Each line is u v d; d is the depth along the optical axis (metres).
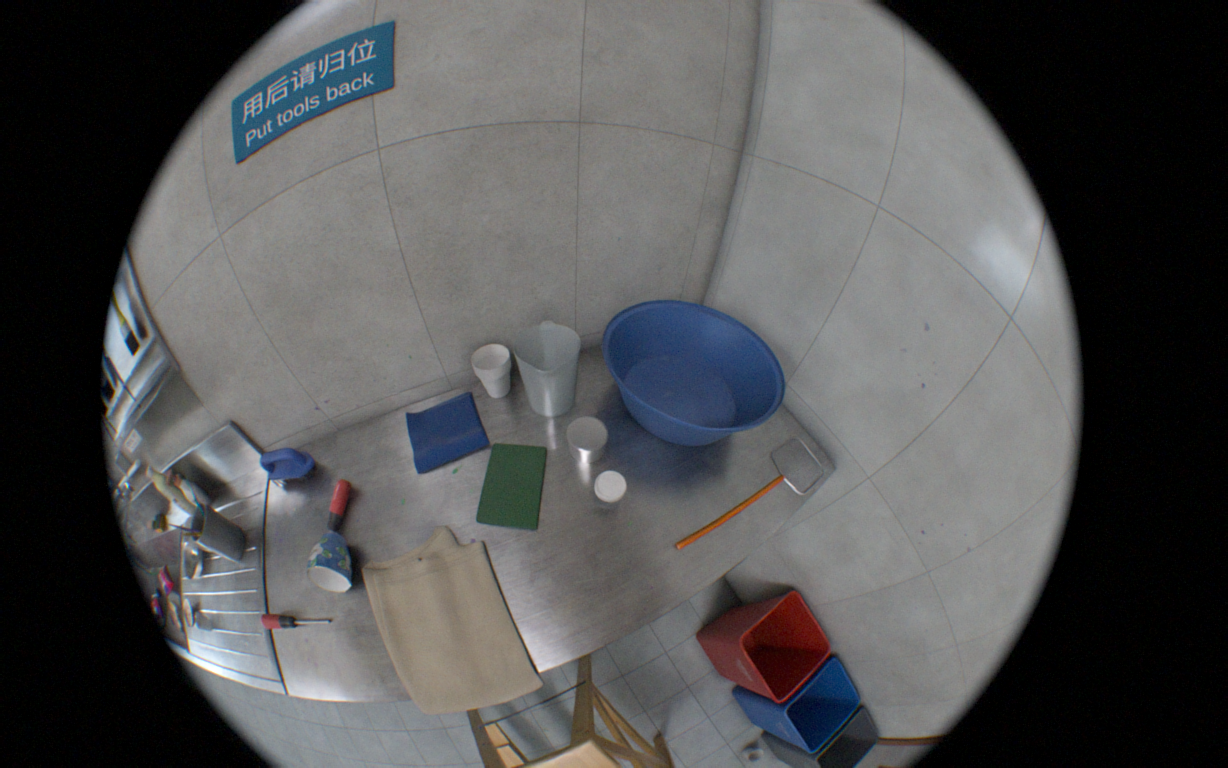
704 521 0.432
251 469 0.381
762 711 0.488
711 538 0.412
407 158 0.258
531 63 0.218
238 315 0.227
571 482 0.473
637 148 0.385
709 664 0.806
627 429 0.549
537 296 0.537
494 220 0.393
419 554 0.366
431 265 0.395
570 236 0.473
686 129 0.377
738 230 0.567
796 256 0.463
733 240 0.594
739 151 0.442
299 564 0.298
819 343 0.487
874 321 0.356
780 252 0.494
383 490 0.429
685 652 0.854
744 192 0.501
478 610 0.316
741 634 0.600
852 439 0.460
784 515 0.432
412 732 0.481
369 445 0.486
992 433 0.150
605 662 0.836
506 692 0.242
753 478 0.483
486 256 0.432
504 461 0.481
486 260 0.437
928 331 0.257
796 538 0.658
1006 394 0.118
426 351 0.501
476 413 0.551
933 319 0.242
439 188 0.315
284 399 0.376
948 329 0.218
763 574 0.819
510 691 0.243
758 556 0.832
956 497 0.221
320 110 0.126
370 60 0.110
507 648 0.286
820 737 0.266
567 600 0.348
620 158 0.392
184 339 0.145
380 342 0.436
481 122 0.267
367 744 0.334
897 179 0.197
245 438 0.340
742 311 0.657
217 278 0.162
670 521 0.432
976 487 0.178
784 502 0.449
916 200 0.186
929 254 0.209
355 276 0.336
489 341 0.559
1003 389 0.124
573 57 0.226
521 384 0.614
